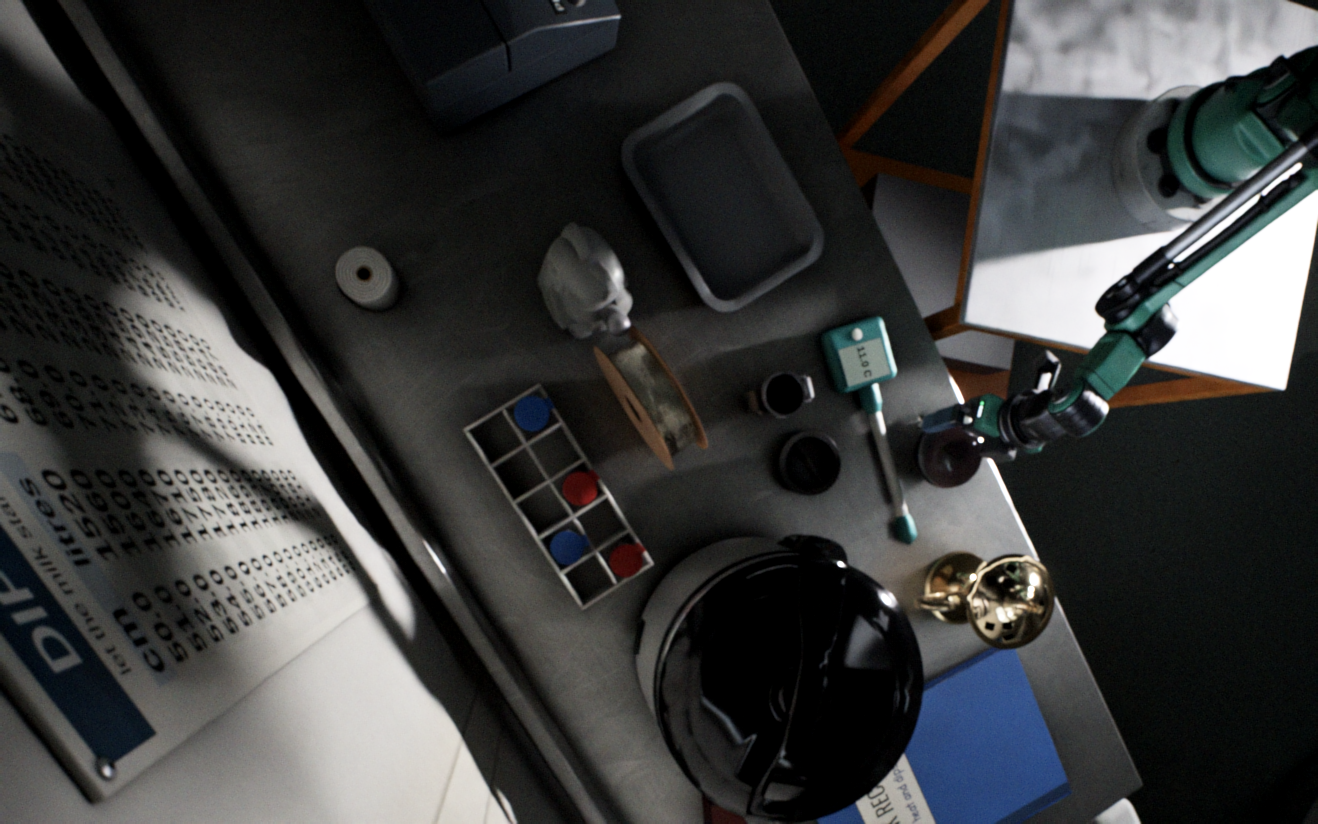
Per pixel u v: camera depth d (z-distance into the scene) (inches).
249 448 24.09
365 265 33.43
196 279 29.78
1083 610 83.77
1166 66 40.11
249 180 34.23
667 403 33.67
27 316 15.88
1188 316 41.96
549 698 39.22
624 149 35.73
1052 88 39.16
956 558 41.88
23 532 12.14
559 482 37.94
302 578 22.24
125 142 31.03
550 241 36.74
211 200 31.72
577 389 37.74
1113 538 83.42
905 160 74.81
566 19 31.83
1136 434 82.50
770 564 31.14
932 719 42.20
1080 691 44.53
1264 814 91.21
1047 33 38.79
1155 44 39.86
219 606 16.76
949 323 41.26
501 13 30.62
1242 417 84.56
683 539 39.49
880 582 41.61
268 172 34.32
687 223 37.63
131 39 32.81
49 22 30.18
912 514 41.49
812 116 38.20
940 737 42.41
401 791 21.07
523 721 35.97
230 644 16.30
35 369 15.07
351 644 23.74
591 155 36.62
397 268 35.71
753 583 31.04
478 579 37.95
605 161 36.76
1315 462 86.89
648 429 35.11
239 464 22.54
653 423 33.75
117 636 12.91
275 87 33.98
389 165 35.15
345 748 19.32
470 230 36.07
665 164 37.14
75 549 13.14
